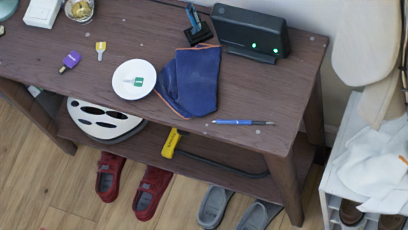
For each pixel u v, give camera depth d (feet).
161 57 6.331
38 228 8.786
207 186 8.623
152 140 8.232
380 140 6.654
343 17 5.146
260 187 7.822
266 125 5.941
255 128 5.948
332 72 6.894
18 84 7.435
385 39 4.429
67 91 6.367
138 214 8.426
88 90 6.335
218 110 6.060
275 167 6.438
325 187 6.620
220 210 8.302
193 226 8.474
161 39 6.396
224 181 7.915
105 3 6.634
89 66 6.421
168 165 8.091
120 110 6.240
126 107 6.213
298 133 7.971
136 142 8.256
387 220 6.838
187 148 8.126
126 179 8.827
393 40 4.385
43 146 9.178
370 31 4.565
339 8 5.811
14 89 7.391
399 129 6.635
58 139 8.554
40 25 6.624
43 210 8.861
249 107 6.023
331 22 6.058
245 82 6.111
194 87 6.076
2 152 9.247
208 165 8.012
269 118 5.958
